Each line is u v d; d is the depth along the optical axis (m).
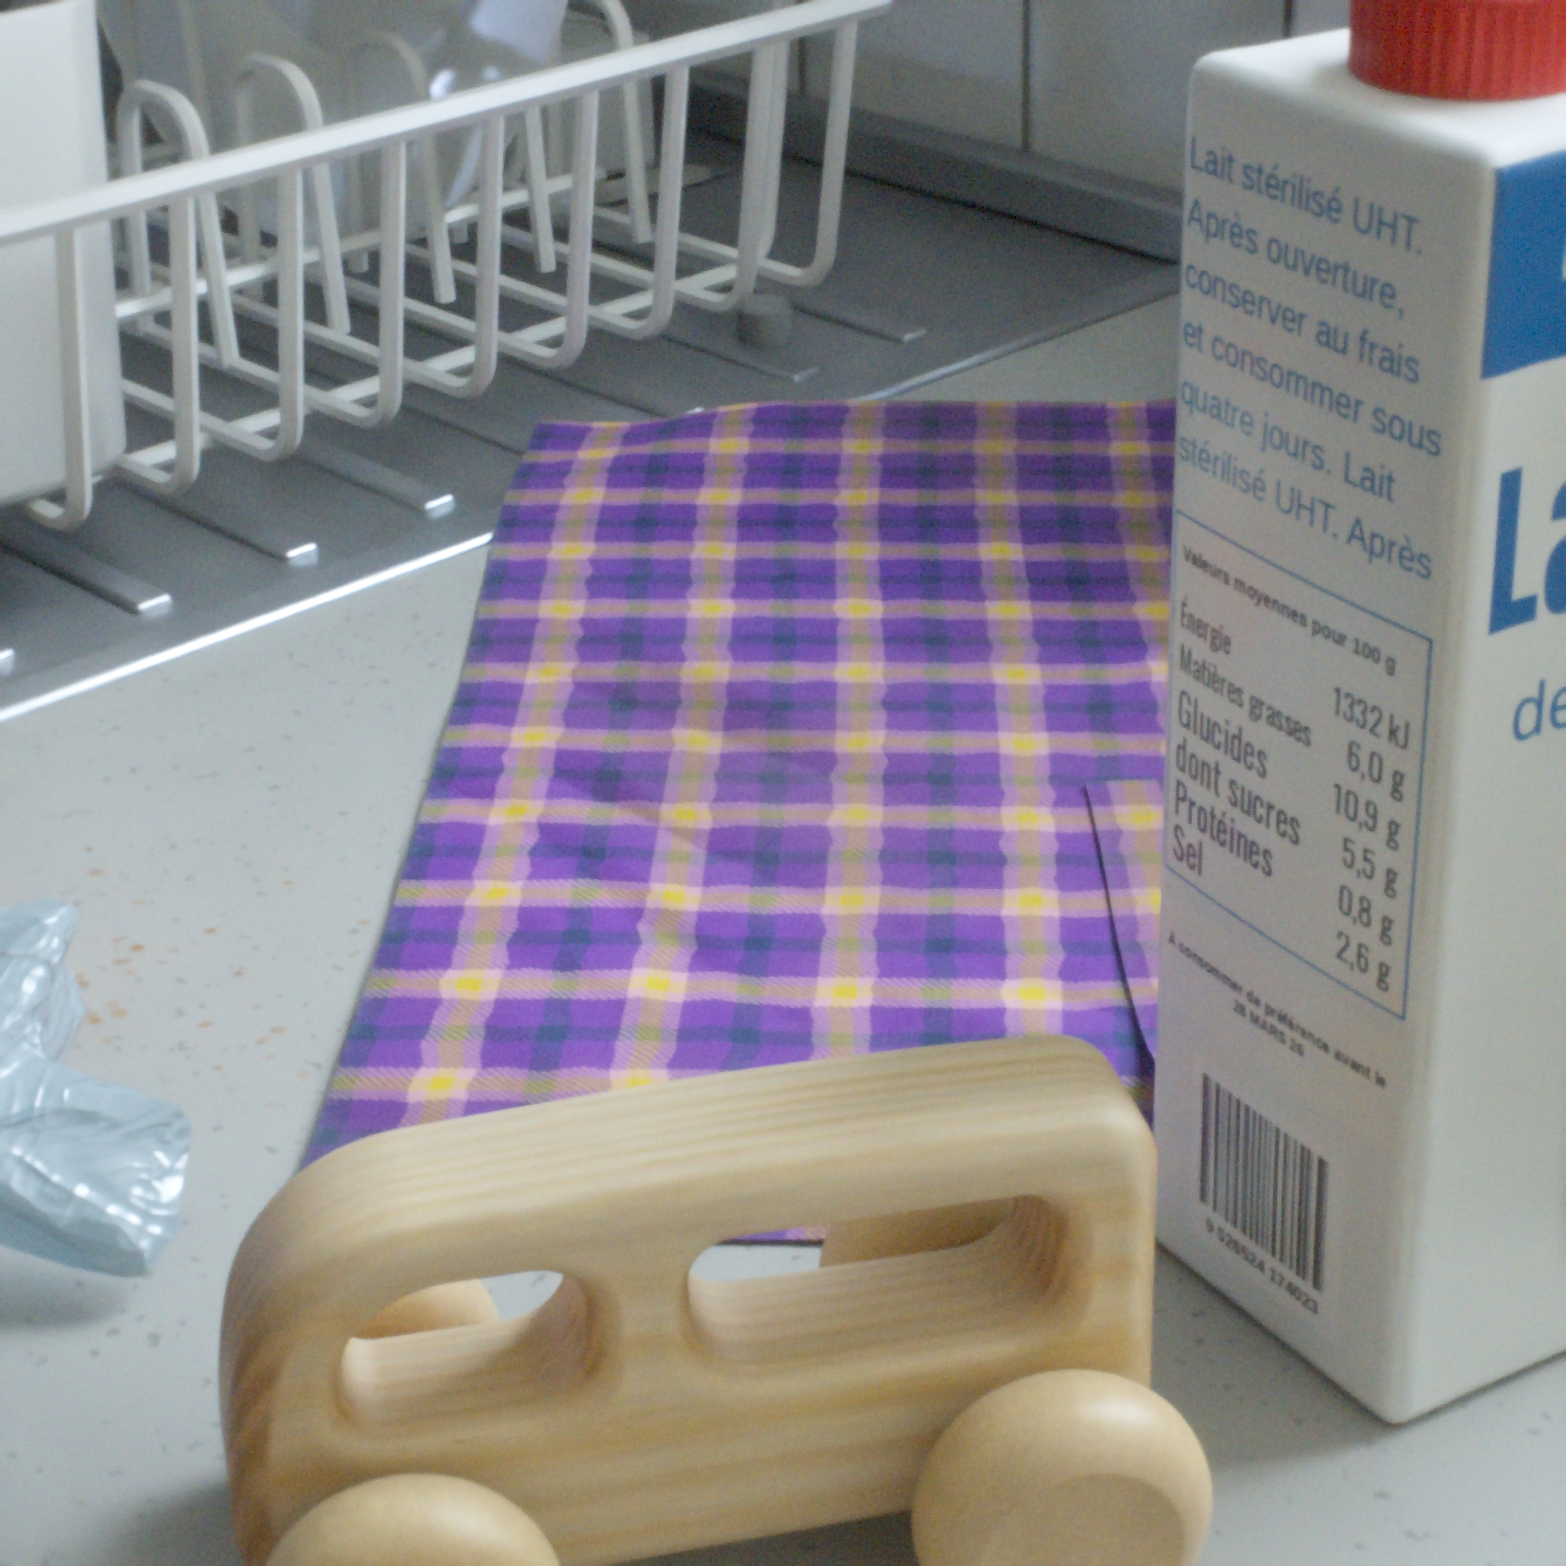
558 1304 0.440
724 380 0.889
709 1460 0.432
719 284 0.924
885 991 0.586
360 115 0.908
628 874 0.626
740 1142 0.418
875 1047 0.569
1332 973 0.453
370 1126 0.549
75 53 0.734
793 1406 0.431
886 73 1.051
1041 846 0.634
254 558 0.787
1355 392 0.417
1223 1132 0.488
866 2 0.864
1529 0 0.400
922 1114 0.423
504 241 0.954
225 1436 0.421
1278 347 0.428
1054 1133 0.423
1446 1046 0.446
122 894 0.628
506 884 0.623
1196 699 0.465
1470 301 0.396
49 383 0.760
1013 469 0.807
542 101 0.799
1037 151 1.014
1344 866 0.444
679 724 0.685
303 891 0.627
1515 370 0.403
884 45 1.047
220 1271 0.517
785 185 1.047
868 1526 0.459
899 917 0.610
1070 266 0.969
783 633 0.724
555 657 0.716
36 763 0.679
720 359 0.904
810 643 0.719
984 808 0.648
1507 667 0.423
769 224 0.930
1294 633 0.440
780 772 0.664
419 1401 0.429
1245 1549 0.453
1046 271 0.965
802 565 0.758
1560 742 0.434
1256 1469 0.468
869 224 1.009
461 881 0.624
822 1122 0.421
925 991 0.586
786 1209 0.417
